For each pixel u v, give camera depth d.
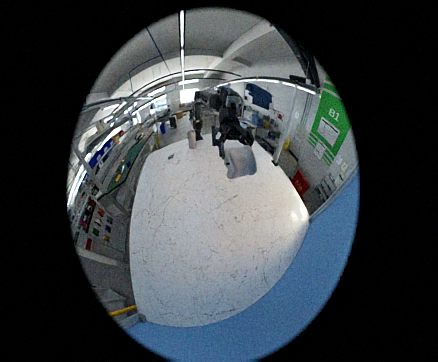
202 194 0.419
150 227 0.308
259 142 1.263
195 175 0.490
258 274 0.207
